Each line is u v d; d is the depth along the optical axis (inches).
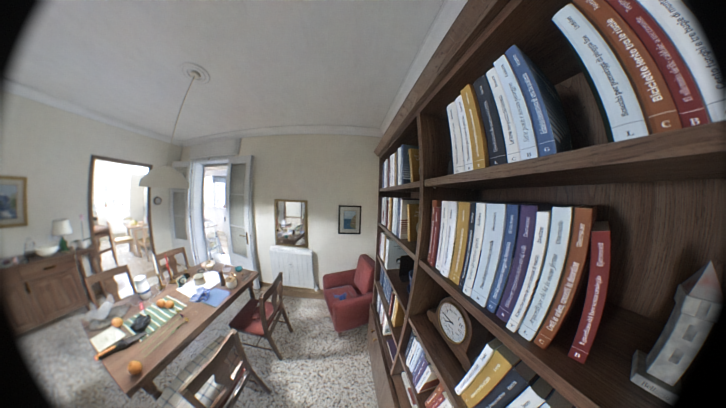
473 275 7.81
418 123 16.72
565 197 5.38
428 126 16.37
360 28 20.58
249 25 14.40
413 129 21.30
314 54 27.79
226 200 66.17
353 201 77.96
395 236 26.11
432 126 16.44
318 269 74.82
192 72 18.47
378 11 16.04
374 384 20.95
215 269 38.49
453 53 7.25
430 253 14.65
